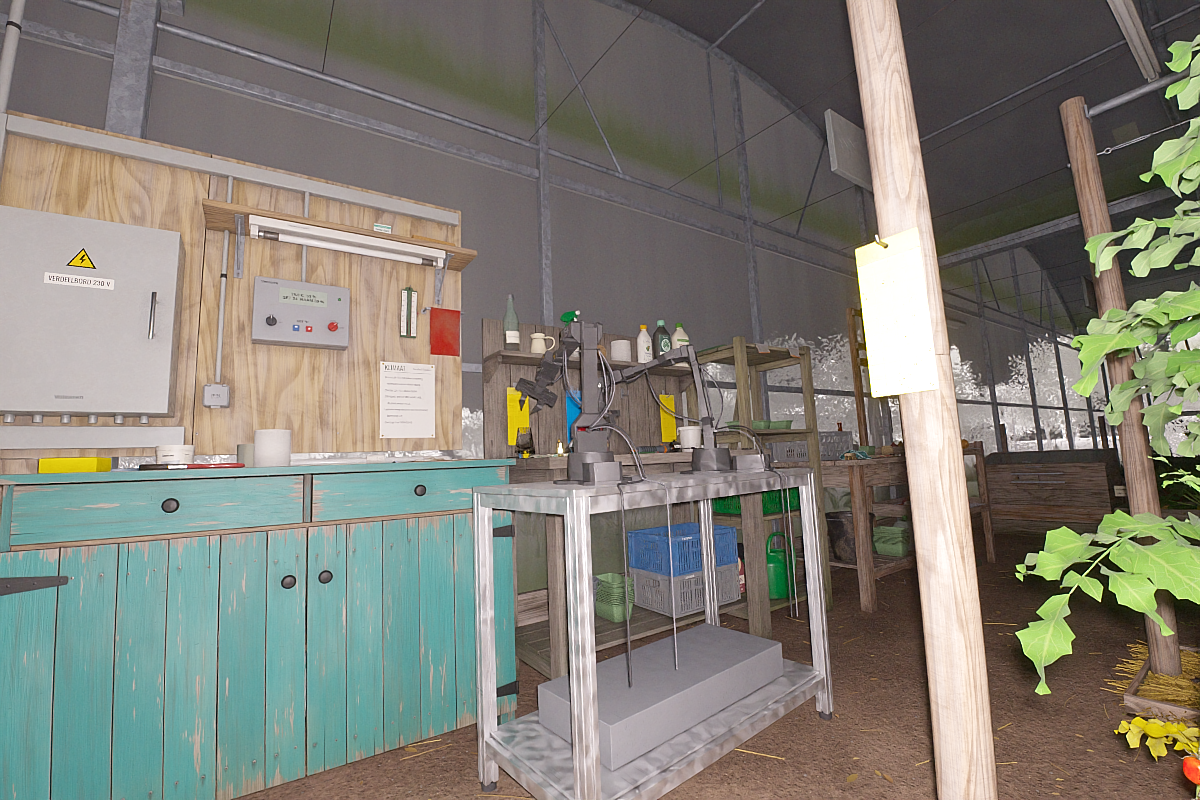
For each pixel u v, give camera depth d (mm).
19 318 1292
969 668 720
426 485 1508
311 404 1808
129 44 1670
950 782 721
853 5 891
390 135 2220
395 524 1444
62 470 1120
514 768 1194
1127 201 3761
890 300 787
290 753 1231
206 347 1652
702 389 1749
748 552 2262
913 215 807
